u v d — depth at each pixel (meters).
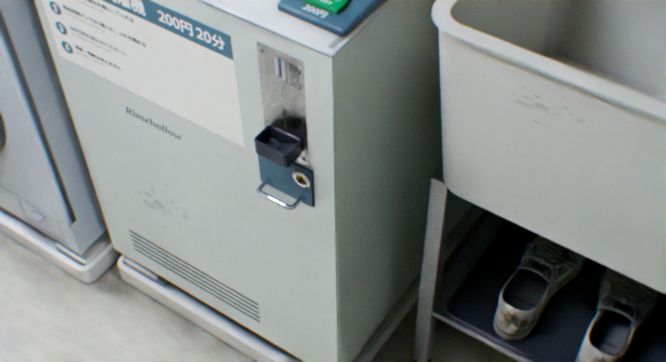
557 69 1.004
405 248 1.591
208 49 1.157
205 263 1.587
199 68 1.198
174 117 1.320
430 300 1.532
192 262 1.616
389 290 1.618
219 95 1.212
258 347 1.680
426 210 1.599
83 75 1.396
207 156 1.338
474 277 1.600
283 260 1.413
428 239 1.420
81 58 1.364
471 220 1.897
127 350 1.736
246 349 1.702
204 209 1.455
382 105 1.217
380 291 1.575
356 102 1.140
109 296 1.820
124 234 1.712
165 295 1.761
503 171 1.185
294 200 1.277
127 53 1.278
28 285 1.840
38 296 1.822
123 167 1.526
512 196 1.211
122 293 1.825
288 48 1.063
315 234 1.305
